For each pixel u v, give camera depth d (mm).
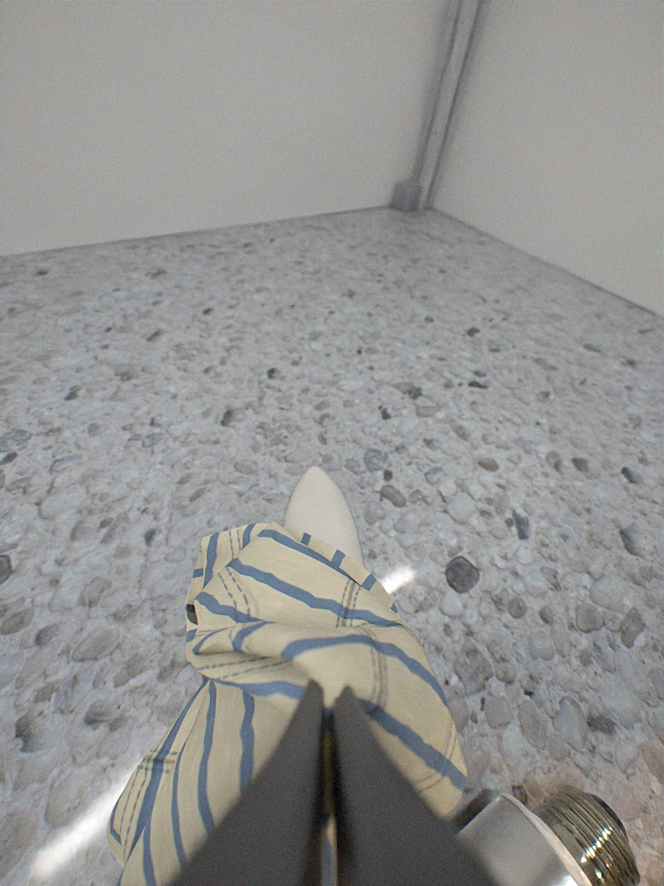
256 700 97
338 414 251
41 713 131
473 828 108
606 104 373
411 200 567
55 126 311
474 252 487
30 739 126
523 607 174
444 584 178
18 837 111
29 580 160
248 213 463
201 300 334
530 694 150
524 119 440
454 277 425
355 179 519
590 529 208
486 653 159
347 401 261
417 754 81
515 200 489
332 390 267
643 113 353
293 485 208
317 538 141
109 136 335
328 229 490
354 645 75
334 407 255
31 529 176
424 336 331
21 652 143
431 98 491
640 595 184
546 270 469
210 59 338
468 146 511
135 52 307
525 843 98
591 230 430
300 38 366
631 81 351
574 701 150
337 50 392
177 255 392
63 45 282
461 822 123
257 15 335
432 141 517
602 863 98
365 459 226
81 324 291
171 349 281
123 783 121
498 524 204
